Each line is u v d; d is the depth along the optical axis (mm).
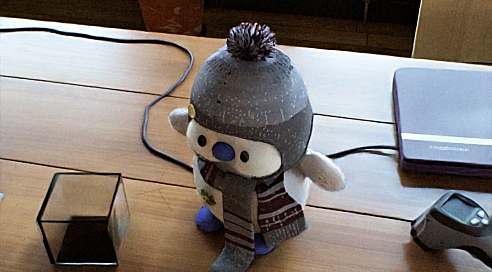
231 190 617
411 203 737
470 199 642
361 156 807
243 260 665
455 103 852
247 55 563
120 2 2804
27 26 1115
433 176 773
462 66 974
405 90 880
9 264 677
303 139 607
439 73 913
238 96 560
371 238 694
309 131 619
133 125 872
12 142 848
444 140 788
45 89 950
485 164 751
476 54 1251
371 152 813
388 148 808
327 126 860
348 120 870
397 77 907
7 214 738
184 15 2341
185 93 933
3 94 942
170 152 823
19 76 982
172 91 938
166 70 986
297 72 594
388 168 787
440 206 634
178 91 937
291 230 658
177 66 995
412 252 677
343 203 739
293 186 635
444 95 868
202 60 1007
